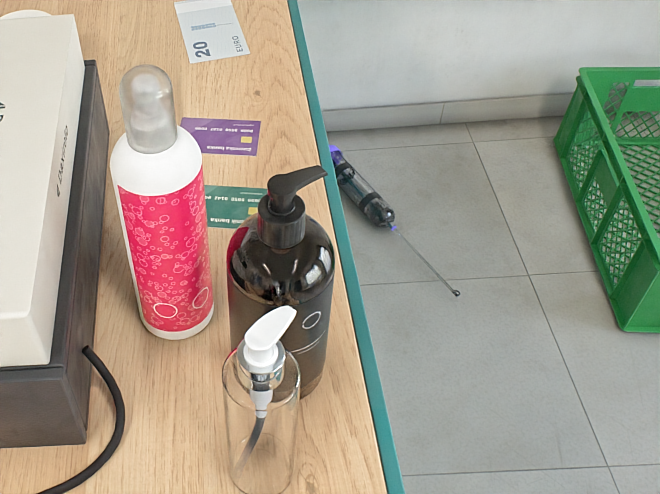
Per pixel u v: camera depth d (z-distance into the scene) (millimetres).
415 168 2012
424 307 1711
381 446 559
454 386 1573
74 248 577
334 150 1983
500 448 1475
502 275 1753
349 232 1880
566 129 1970
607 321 1648
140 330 640
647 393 1527
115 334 639
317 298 488
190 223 534
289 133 793
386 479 543
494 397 1549
